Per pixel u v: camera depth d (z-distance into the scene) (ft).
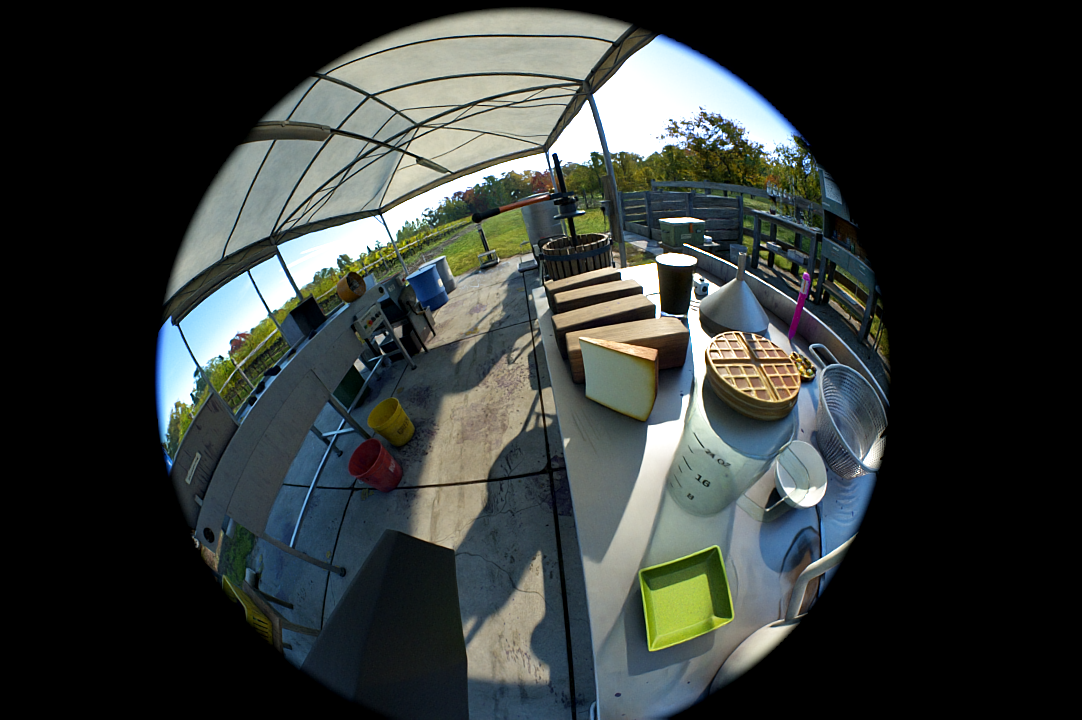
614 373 0.952
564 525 3.157
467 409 5.669
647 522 0.695
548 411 4.945
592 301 1.613
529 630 2.083
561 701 1.121
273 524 3.968
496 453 4.498
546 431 4.598
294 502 4.549
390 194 11.515
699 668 0.220
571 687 1.296
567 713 0.922
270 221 4.317
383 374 8.451
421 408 6.194
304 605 2.215
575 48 1.729
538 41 1.520
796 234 5.048
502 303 10.151
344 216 9.317
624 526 0.713
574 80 3.183
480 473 4.241
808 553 0.283
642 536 0.665
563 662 1.630
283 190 3.726
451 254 30.330
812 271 4.043
